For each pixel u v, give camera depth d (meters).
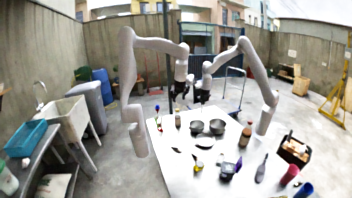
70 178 0.881
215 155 0.672
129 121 0.574
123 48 0.565
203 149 0.725
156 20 3.232
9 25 0.429
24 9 0.569
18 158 0.447
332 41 1.708
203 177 0.552
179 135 0.863
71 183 0.834
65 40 1.795
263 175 0.482
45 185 0.606
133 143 0.644
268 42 4.776
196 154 0.695
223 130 0.811
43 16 0.995
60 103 1.340
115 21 2.913
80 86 1.708
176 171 0.601
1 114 0.459
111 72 3.488
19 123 0.690
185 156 0.689
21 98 0.759
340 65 1.648
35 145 0.587
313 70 2.999
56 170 0.927
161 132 0.904
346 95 1.539
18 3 0.433
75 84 2.225
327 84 2.434
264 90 0.657
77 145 1.644
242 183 0.482
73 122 1.034
